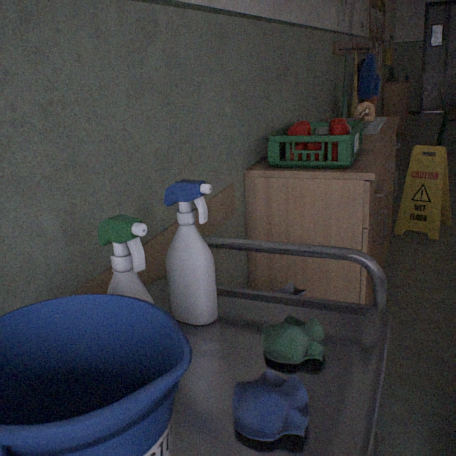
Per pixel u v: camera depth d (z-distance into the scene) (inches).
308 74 106.33
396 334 87.16
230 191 66.70
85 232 38.66
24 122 31.93
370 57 169.30
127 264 26.65
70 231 36.98
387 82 288.89
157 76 47.17
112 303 21.86
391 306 96.91
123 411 14.53
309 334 30.53
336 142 70.64
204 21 55.99
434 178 128.16
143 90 45.03
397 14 363.81
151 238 48.28
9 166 31.04
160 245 49.57
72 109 36.19
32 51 32.11
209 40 57.61
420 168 130.40
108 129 40.49
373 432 23.46
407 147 253.65
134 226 25.06
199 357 31.31
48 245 34.87
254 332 33.67
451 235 130.63
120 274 26.87
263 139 79.60
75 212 37.36
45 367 22.08
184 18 51.43
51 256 35.23
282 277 74.33
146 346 21.26
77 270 38.07
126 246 26.62
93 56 37.99
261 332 33.59
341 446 23.13
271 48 80.28
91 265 39.67
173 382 15.85
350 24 157.34
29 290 33.44
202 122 57.40
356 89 158.41
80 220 37.98
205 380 28.95
